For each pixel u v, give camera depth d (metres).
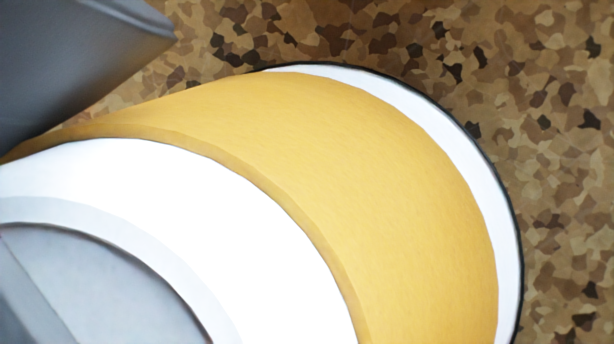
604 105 0.183
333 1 0.190
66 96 0.101
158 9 0.196
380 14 0.188
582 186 0.185
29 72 0.087
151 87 0.198
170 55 0.197
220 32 0.194
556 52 0.183
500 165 0.187
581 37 0.182
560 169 0.185
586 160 0.184
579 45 0.182
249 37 0.193
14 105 0.092
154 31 0.102
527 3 0.183
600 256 0.185
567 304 0.187
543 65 0.184
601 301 0.186
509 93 0.185
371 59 0.190
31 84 0.090
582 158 0.184
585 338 0.187
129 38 0.097
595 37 0.182
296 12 0.191
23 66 0.084
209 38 0.195
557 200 0.186
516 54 0.185
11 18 0.072
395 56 0.189
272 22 0.192
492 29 0.185
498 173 0.187
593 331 0.187
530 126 0.185
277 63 0.193
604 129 0.183
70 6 0.078
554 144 0.185
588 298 0.186
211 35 0.195
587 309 0.186
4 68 0.081
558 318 0.188
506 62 0.185
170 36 0.110
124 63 0.105
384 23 0.188
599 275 0.185
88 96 0.109
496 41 0.185
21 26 0.075
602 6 0.181
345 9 0.190
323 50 0.191
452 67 0.187
